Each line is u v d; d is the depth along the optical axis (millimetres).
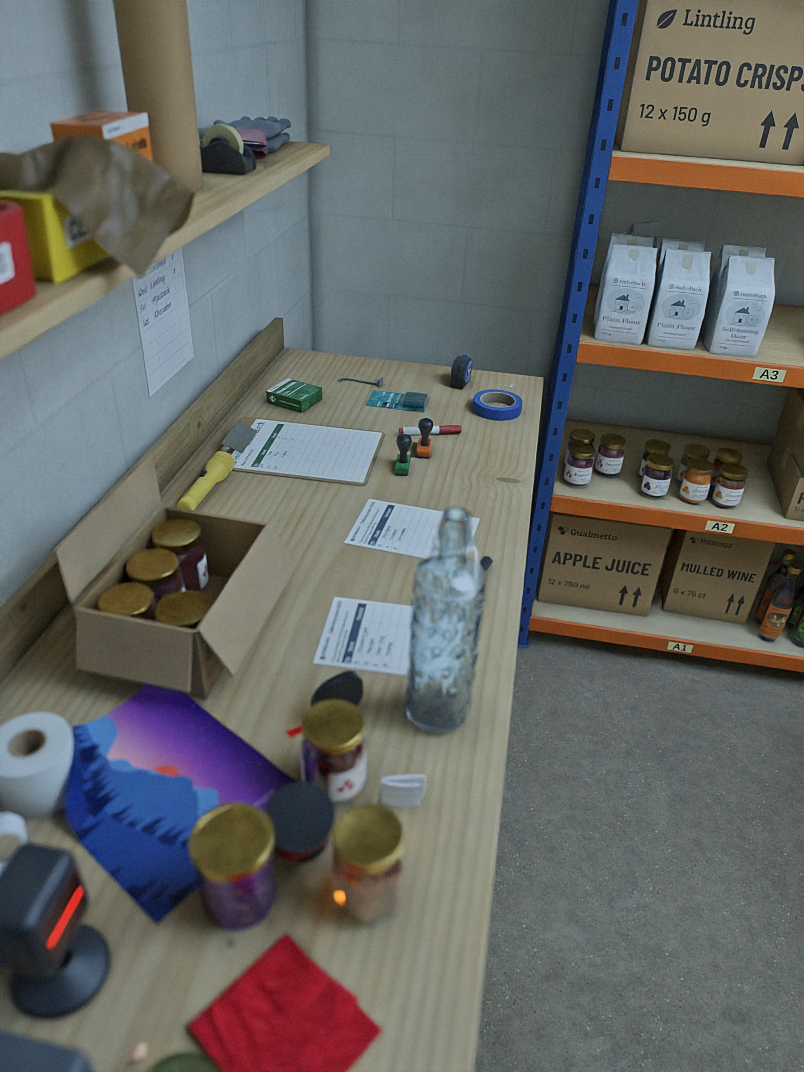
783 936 1732
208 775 945
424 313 2457
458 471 1569
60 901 671
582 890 1805
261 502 1445
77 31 1125
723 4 1541
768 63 1584
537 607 2449
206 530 1207
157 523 1185
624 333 1902
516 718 2228
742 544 2270
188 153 1169
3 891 654
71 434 1265
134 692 1050
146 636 990
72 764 891
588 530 2294
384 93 2133
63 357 1212
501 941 1699
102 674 1064
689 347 1894
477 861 868
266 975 750
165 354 1549
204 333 1721
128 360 1411
